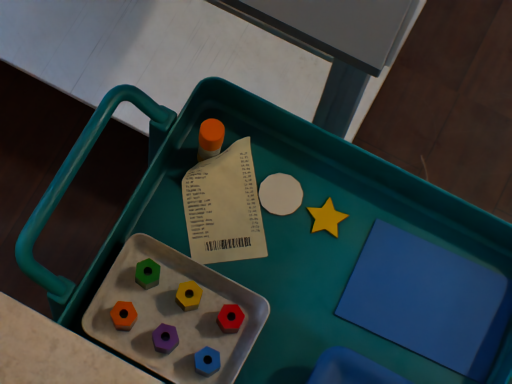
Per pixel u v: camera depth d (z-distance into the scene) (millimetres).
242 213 1250
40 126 2058
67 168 1168
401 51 2107
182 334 1205
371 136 2053
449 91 2081
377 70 1179
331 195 1257
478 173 2030
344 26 1125
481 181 2025
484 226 1218
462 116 2065
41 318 862
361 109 1822
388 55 1144
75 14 1876
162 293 1220
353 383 1138
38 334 858
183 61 1849
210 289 1221
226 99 1276
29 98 2076
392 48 1128
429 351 1199
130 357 1174
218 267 1231
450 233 1243
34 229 1147
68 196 2016
